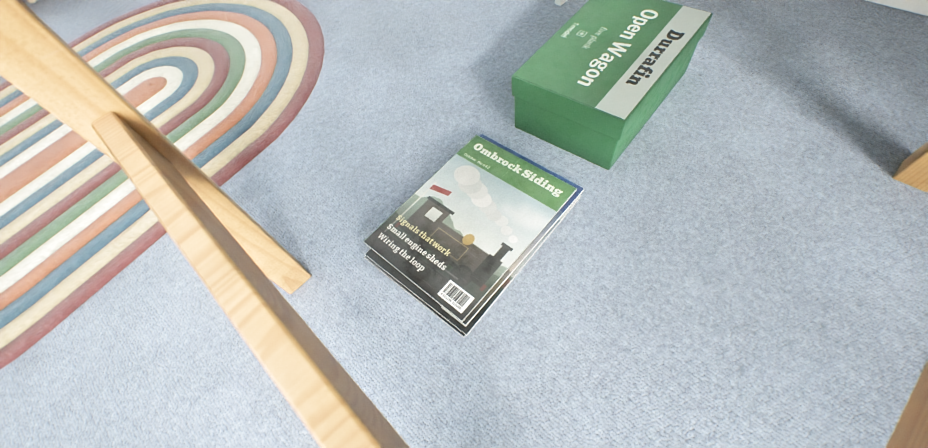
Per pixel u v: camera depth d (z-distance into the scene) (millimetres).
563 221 648
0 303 705
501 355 553
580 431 494
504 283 583
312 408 192
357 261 661
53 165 889
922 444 191
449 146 765
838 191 612
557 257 617
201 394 580
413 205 656
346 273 652
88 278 714
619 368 525
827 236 578
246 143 839
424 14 1004
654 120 731
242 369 592
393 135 800
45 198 830
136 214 773
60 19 1256
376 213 706
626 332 547
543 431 499
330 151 800
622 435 486
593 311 567
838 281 544
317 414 191
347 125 832
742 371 504
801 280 551
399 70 903
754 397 488
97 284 699
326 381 199
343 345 590
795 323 524
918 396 214
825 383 486
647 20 693
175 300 668
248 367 592
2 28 272
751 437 468
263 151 826
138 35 1126
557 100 639
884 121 665
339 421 188
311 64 948
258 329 217
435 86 859
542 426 502
